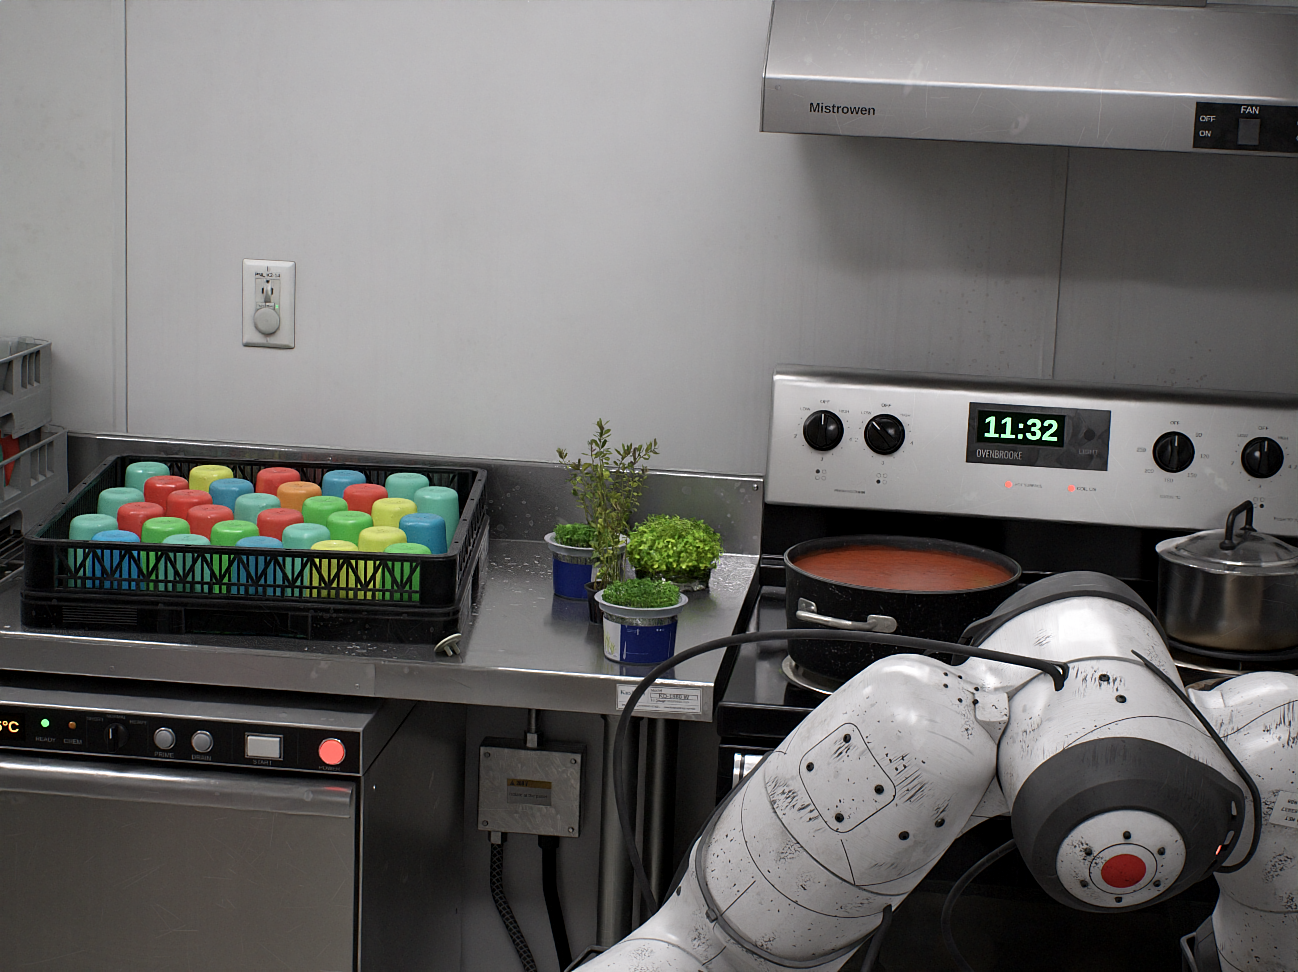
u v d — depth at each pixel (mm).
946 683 1448
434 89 3406
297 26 3412
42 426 3488
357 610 2982
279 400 3518
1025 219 3346
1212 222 3318
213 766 2946
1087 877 1385
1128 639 1459
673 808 3465
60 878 2981
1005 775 1439
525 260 3437
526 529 3491
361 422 3510
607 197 3407
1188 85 2865
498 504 3488
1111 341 3364
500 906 3584
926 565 3018
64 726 2937
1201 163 3305
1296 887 1464
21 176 3499
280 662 2943
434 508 3302
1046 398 3311
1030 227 3347
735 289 3411
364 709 2964
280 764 2914
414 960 3271
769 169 3373
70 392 3552
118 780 2916
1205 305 3340
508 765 3530
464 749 3522
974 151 3337
